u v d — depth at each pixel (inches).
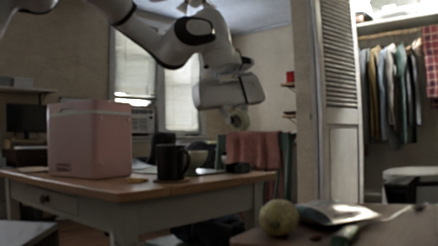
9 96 147.95
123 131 47.56
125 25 38.40
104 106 44.95
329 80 86.35
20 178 48.77
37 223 37.22
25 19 153.68
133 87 197.19
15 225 35.68
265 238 27.94
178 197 39.57
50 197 45.48
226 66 38.93
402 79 94.00
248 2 192.96
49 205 45.73
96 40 180.61
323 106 83.77
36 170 54.15
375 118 99.23
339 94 87.90
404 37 111.20
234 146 69.05
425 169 58.99
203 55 39.81
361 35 117.83
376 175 117.75
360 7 122.12
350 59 93.33
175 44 37.71
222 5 197.18
